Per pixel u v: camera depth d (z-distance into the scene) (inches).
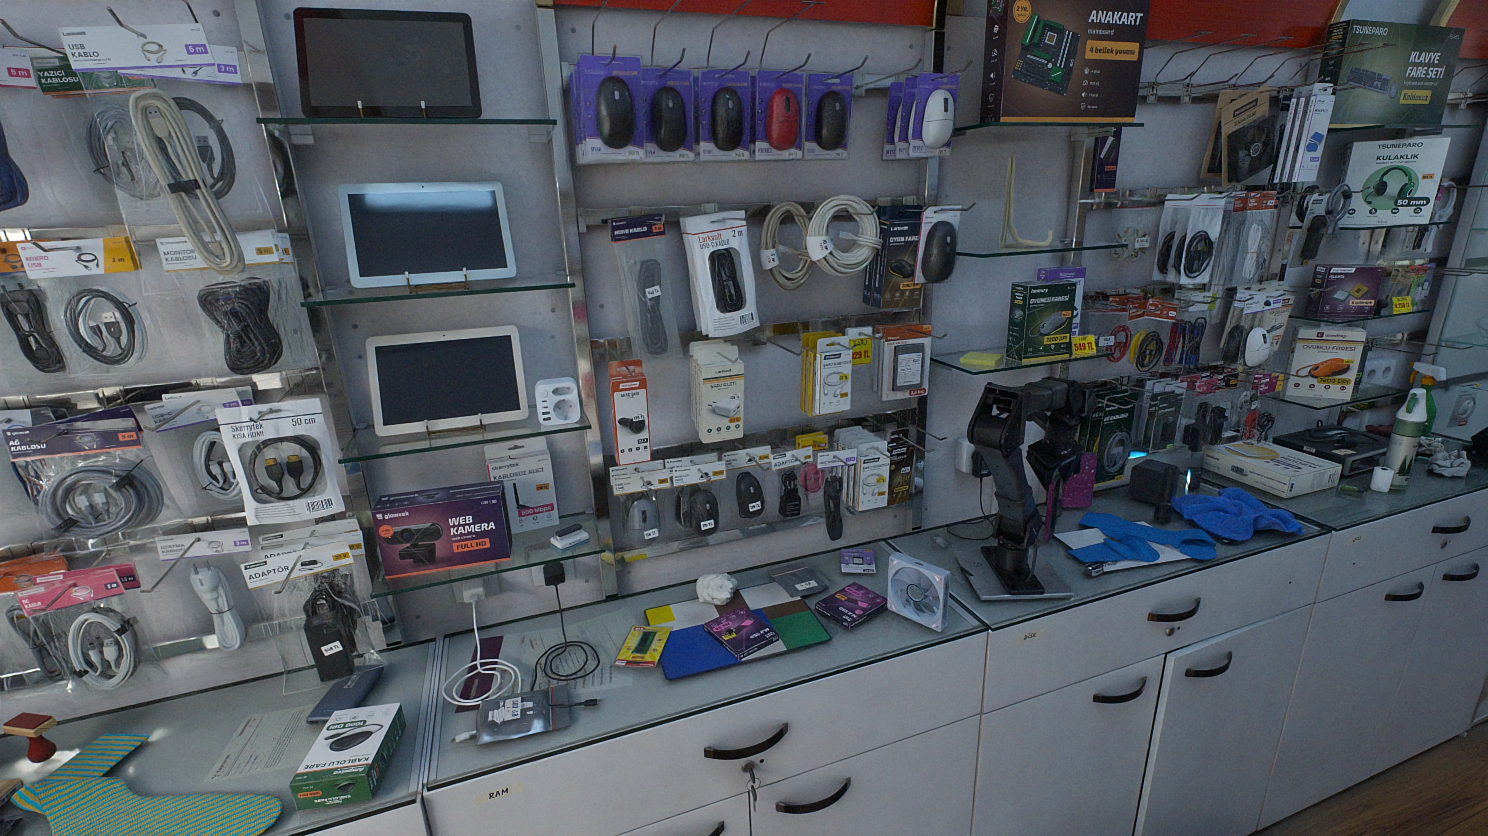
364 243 41.32
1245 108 63.50
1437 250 85.44
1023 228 62.56
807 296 56.84
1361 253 80.42
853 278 57.88
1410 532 68.90
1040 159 61.12
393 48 39.74
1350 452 75.80
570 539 48.87
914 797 53.81
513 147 46.12
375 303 45.82
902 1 51.88
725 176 51.67
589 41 45.94
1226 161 65.04
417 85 39.81
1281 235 73.84
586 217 48.19
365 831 37.61
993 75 50.78
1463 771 83.82
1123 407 64.12
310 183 42.71
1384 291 83.98
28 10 36.26
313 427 40.31
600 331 51.62
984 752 55.06
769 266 51.27
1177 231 62.18
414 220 42.52
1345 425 88.98
